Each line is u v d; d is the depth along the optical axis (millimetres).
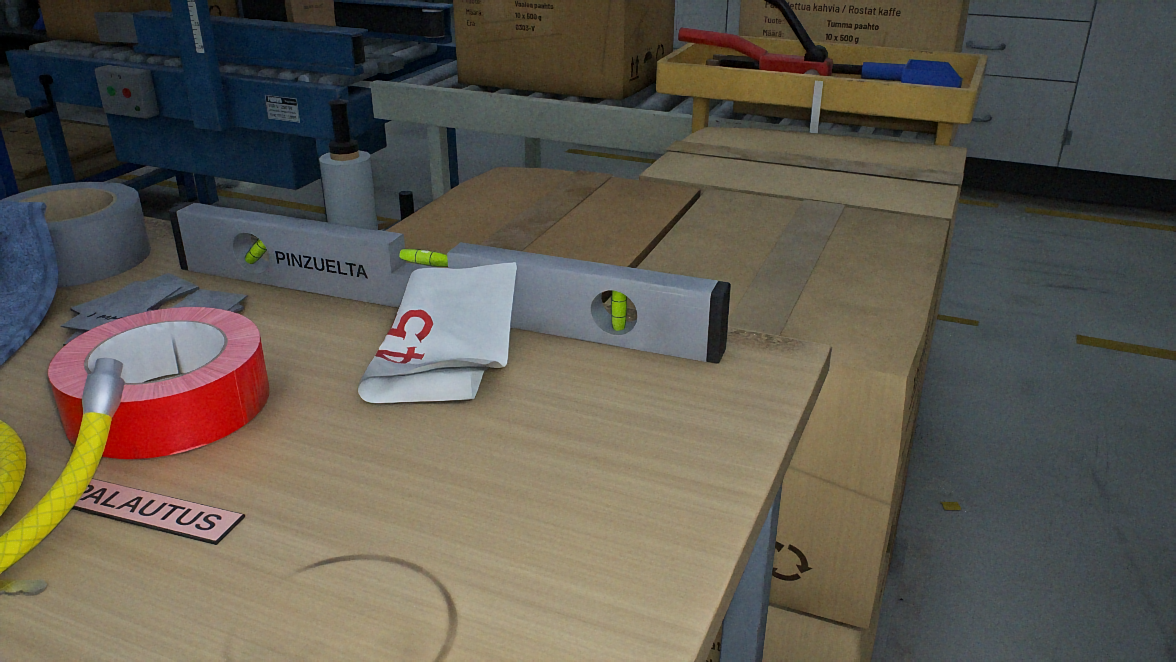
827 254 1036
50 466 547
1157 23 2896
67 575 468
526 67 2053
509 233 1088
